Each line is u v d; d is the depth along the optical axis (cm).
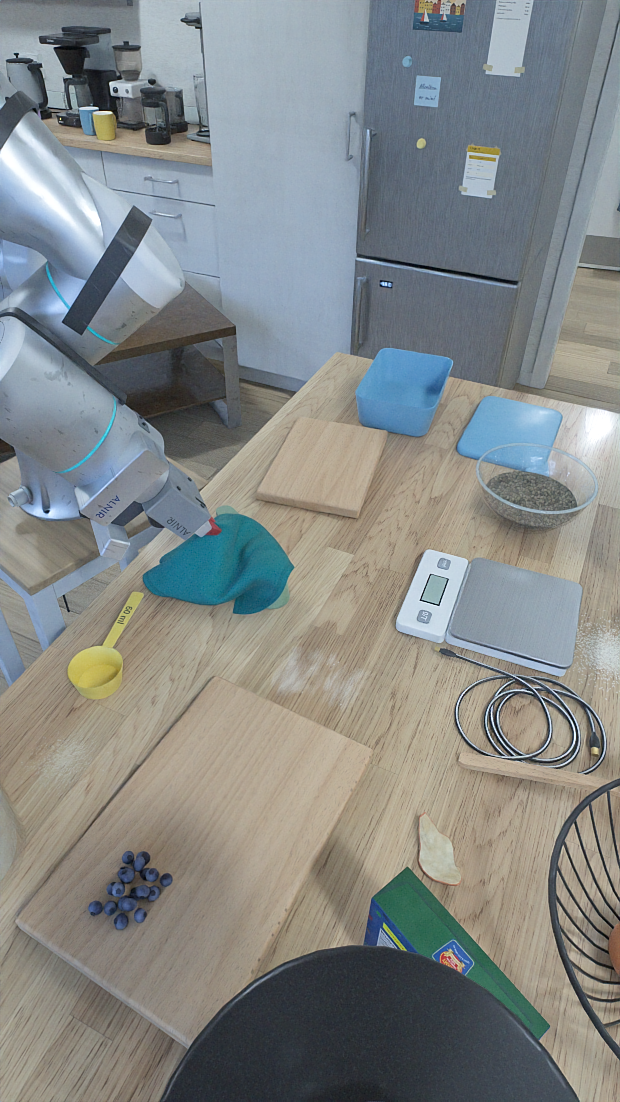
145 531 106.6
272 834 64.5
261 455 114.7
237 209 265.0
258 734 72.5
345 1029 23.6
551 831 67.0
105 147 282.6
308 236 259.5
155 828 64.7
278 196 255.1
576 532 101.1
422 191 228.0
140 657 82.3
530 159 209.7
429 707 77.6
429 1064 22.9
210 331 256.4
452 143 215.9
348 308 270.3
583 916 61.2
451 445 117.9
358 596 90.5
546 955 58.8
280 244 266.2
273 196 255.9
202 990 54.9
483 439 117.5
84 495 68.6
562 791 70.2
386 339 265.5
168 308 271.1
